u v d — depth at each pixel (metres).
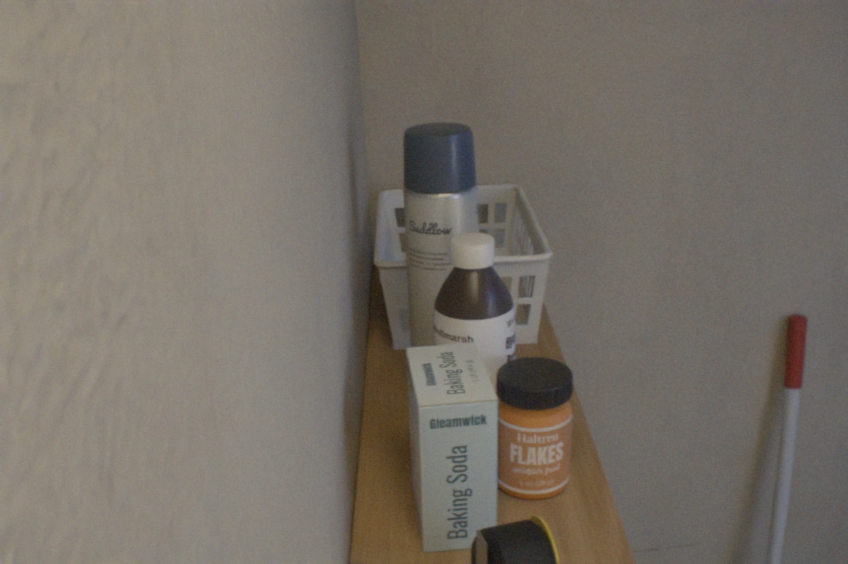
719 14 1.069
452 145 0.766
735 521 1.325
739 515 1.321
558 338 1.242
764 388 1.242
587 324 1.231
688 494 1.314
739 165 1.134
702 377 1.245
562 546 0.631
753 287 1.191
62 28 0.144
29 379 0.127
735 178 1.141
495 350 0.718
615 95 1.119
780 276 1.182
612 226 1.180
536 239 0.967
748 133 1.118
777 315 1.202
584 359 1.250
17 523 0.119
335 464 0.577
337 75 0.747
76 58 0.150
